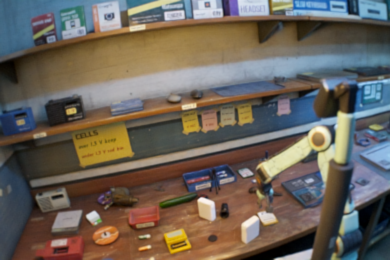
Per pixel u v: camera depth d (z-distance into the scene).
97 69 1.213
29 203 1.250
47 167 1.295
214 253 0.920
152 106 1.148
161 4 0.973
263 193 0.862
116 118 1.049
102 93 1.258
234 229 1.035
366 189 1.121
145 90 1.312
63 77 1.177
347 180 0.422
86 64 1.190
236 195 1.267
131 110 1.086
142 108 1.098
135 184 1.441
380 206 1.156
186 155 1.464
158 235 1.046
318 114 0.451
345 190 0.430
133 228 1.083
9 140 0.945
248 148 1.557
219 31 1.308
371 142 1.584
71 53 1.151
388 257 1.397
